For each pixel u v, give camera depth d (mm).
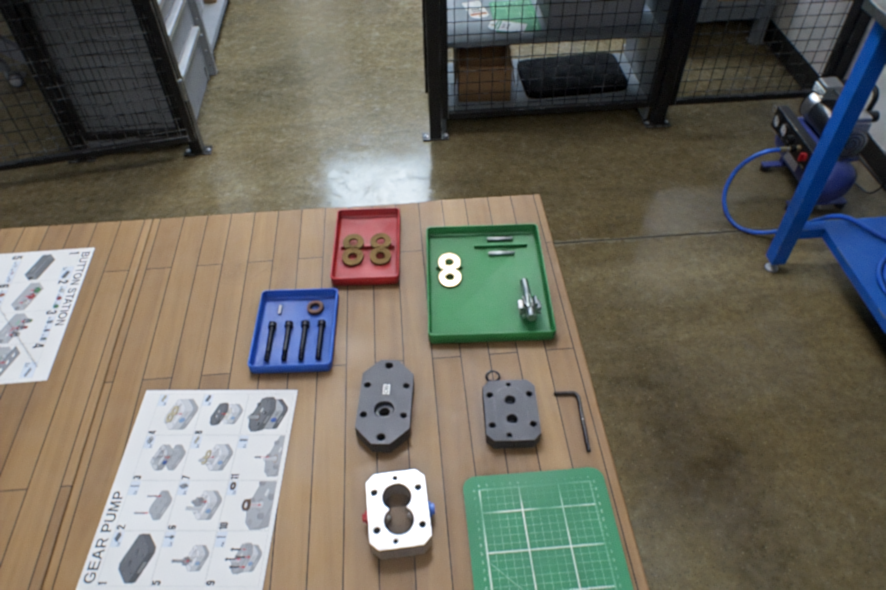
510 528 831
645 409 1997
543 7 2755
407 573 800
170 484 881
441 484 875
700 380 2062
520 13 2804
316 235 1193
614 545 814
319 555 816
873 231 2178
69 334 1053
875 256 2127
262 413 950
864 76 1803
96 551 824
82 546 829
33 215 2628
